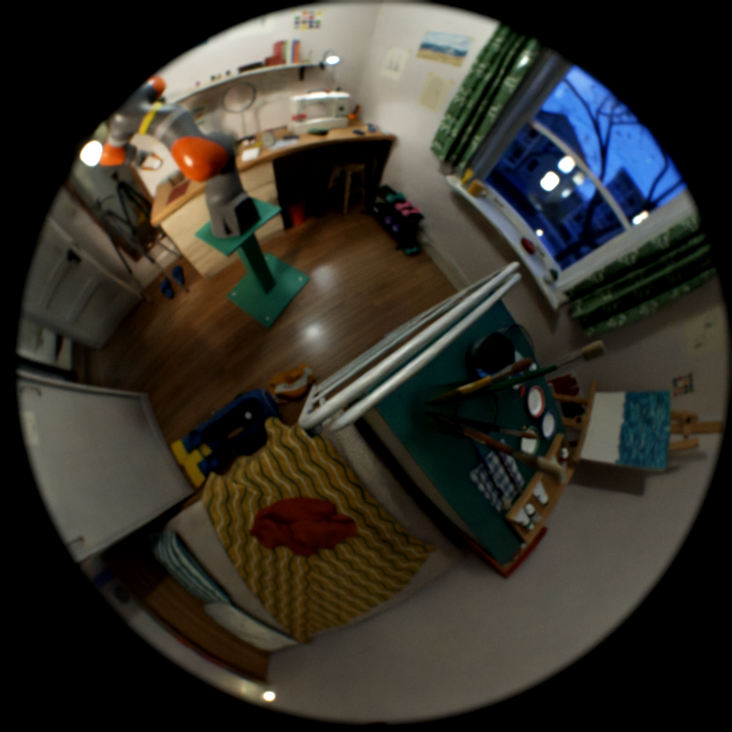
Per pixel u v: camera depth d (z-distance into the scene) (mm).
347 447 827
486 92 262
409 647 328
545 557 468
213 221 527
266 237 1260
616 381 642
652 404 291
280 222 1190
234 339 1137
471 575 682
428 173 1004
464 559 834
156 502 501
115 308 725
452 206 1076
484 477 349
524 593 357
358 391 225
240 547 576
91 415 304
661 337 272
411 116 682
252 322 1182
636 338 441
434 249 1472
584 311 649
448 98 432
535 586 352
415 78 382
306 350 1223
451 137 612
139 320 948
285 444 762
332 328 1281
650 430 258
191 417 973
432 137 747
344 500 758
